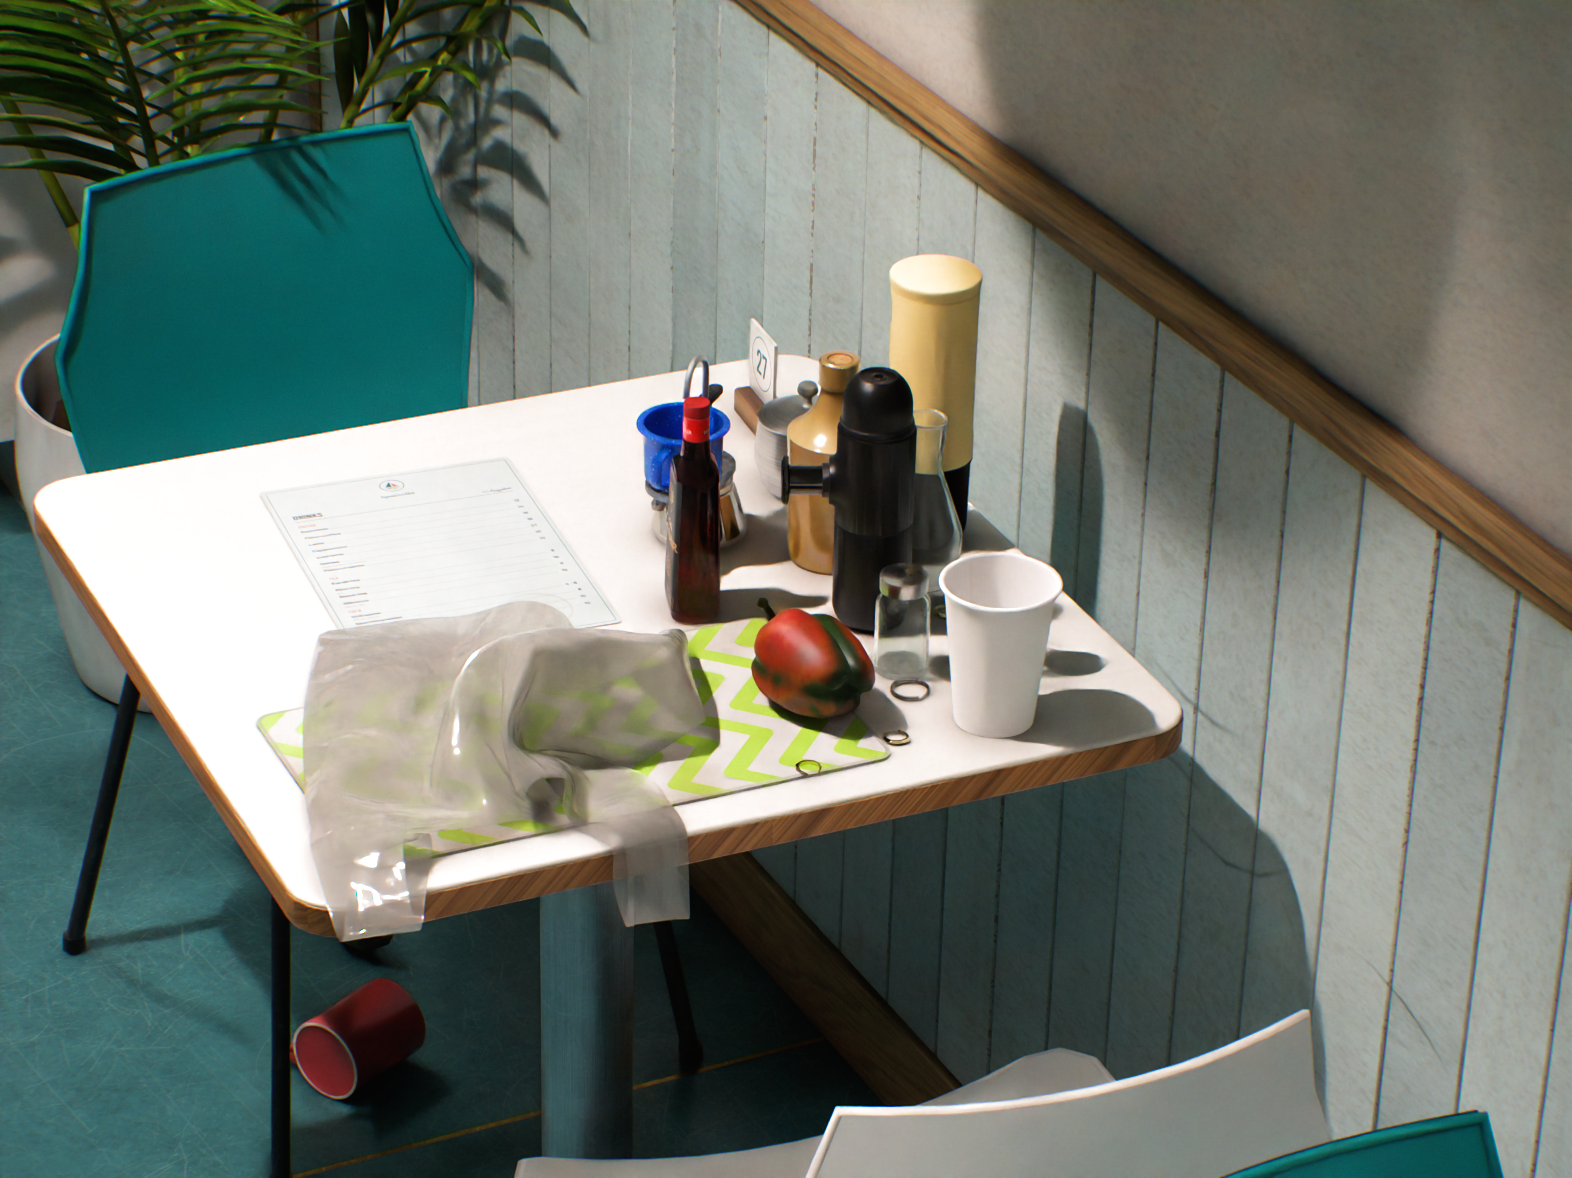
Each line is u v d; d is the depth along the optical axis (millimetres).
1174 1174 2819
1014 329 3562
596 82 4240
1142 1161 2795
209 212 4013
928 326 3374
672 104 4088
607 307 4334
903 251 3716
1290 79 3117
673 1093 4121
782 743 3212
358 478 3571
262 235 4049
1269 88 3145
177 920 4363
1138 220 3356
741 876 4309
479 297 4649
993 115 3533
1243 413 3260
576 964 3531
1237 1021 3468
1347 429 3104
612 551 3472
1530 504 2955
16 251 4944
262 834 3093
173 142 4451
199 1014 4219
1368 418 3093
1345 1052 3321
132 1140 4038
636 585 3424
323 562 3444
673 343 4203
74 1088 4108
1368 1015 3279
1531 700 2991
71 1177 3987
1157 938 3558
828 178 3818
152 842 4489
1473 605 3033
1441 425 3034
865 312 3807
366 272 4107
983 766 3195
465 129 4582
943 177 3620
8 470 5145
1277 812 3339
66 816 4530
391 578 3423
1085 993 3698
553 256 4434
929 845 3917
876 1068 4108
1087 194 3419
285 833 3095
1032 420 3567
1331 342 3141
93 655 4696
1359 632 3176
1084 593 3549
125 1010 4223
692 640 3344
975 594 3242
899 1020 4055
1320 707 3249
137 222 3968
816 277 3882
